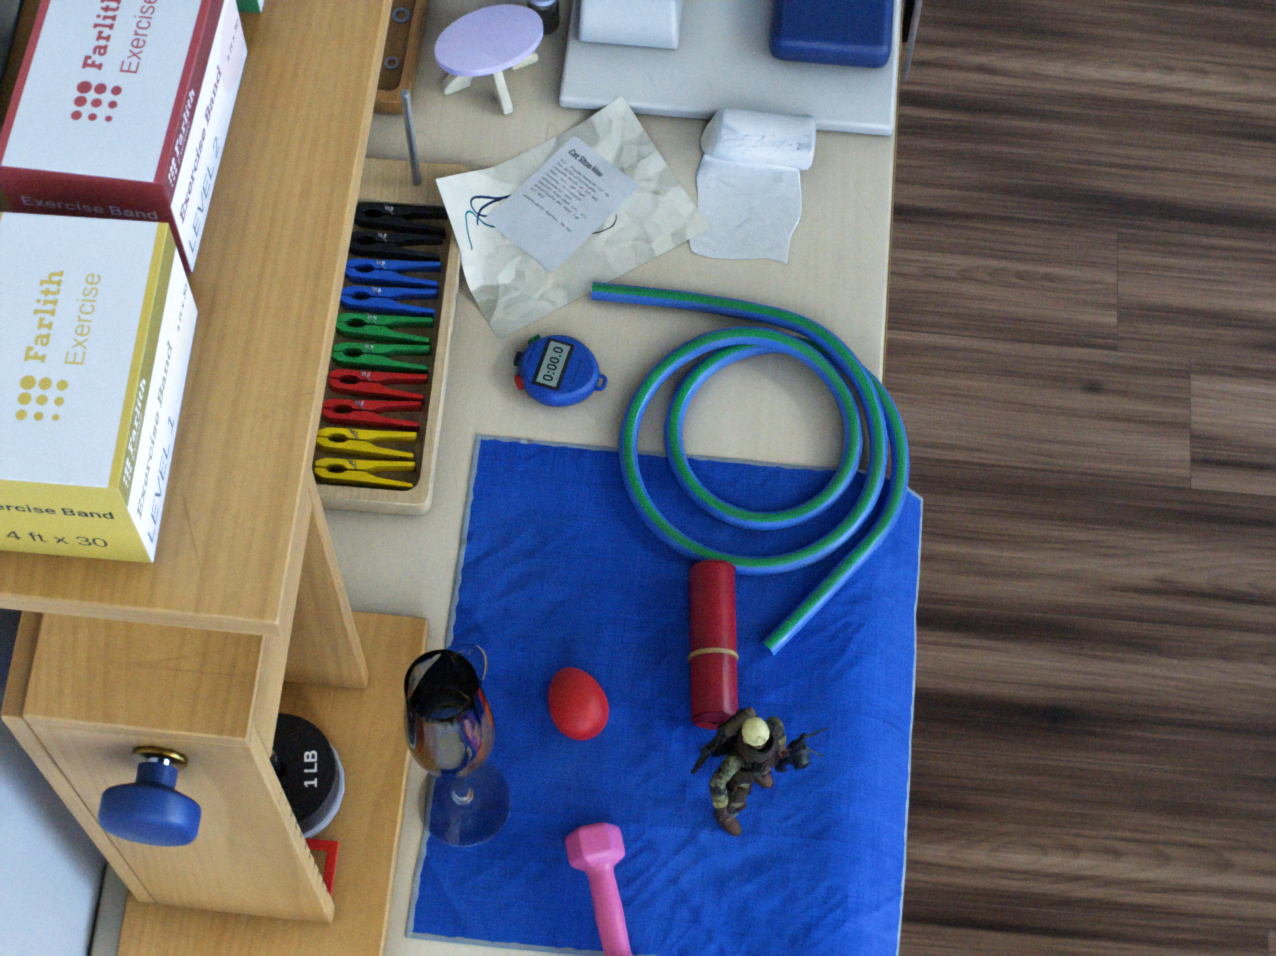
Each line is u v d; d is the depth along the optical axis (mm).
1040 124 3026
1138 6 3108
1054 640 2719
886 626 1840
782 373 1926
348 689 1787
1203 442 2829
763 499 1876
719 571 1809
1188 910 2580
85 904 1704
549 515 1870
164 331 1191
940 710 2683
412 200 1970
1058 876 2598
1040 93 3047
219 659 1334
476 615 1833
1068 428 2837
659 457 1892
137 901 1715
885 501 1868
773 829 1759
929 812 2630
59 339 1154
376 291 1933
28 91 1217
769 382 1922
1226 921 2574
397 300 1943
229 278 1277
